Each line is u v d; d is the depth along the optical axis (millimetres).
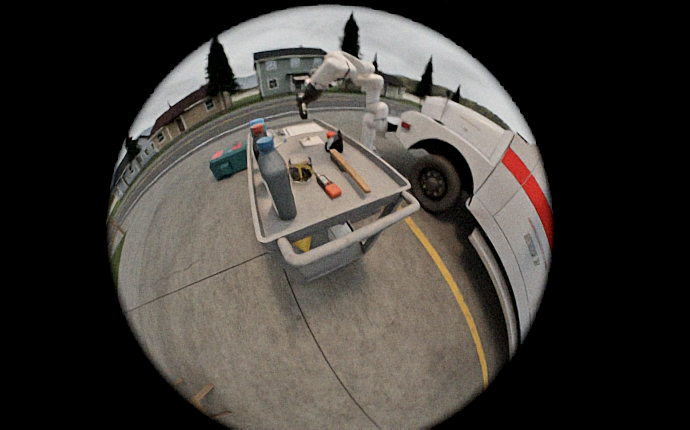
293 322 876
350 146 666
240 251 1157
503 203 525
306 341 802
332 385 597
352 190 472
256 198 431
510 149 282
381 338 811
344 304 966
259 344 747
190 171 2080
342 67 252
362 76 419
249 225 1315
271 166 249
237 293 949
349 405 471
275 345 761
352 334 839
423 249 1223
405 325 853
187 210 1425
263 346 743
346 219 411
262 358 683
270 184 272
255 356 682
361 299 987
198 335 651
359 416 381
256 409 346
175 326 599
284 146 659
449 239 1292
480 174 672
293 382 595
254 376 572
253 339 762
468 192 1182
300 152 615
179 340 528
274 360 689
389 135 2876
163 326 518
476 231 864
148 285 697
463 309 843
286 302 956
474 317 761
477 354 480
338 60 237
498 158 441
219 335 716
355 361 717
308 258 284
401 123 1189
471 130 675
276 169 255
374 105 596
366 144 880
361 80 470
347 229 871
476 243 809
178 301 768
